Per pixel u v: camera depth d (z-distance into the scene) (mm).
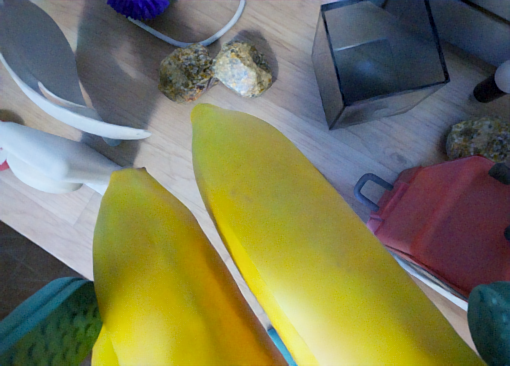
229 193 80
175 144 312
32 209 316
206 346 68
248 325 79
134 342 68
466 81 298
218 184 82
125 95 319
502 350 73
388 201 256
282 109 308
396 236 208
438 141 296
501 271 174
